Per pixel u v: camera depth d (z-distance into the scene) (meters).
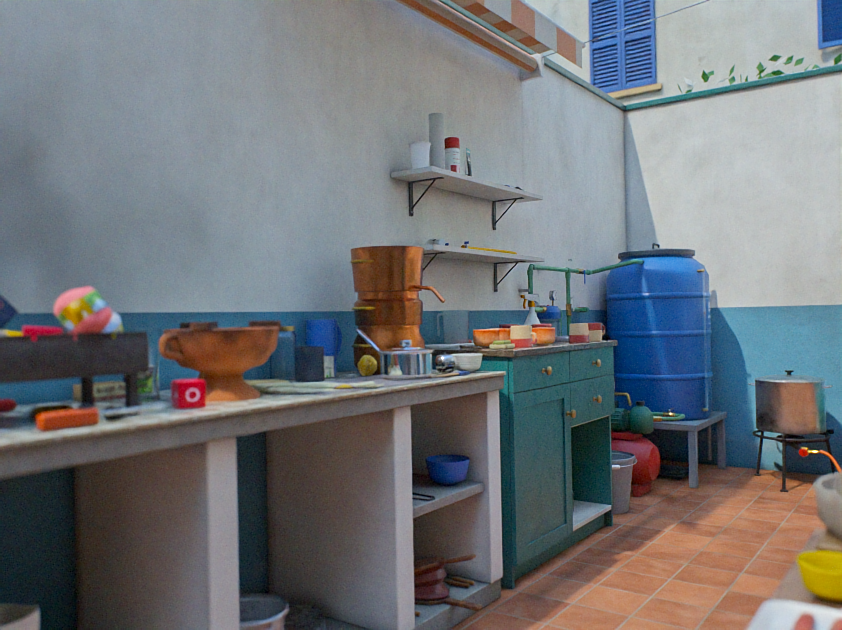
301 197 2.551
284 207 2.485
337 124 2.707
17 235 1.777
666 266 4.264
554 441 2.906
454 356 2.514
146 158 2.065
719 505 3.724
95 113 1.945
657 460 3.980
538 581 2.709
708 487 4.113
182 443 1.494
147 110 2.070
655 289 4.254
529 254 3.902
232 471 1.620
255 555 2.352
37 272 1.813
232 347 1.724
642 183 4.987
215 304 2.246
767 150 4.532
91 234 1.929
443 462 2.559
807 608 1.168
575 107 4.416
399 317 2.494
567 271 4.116
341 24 2.737
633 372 4.324
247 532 2.328
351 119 2.771
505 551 2.651
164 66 2.118
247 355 1.755
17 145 1.781
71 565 1.867
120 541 1.757
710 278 4.733
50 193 1.844
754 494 3.934
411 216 3.064
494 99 3.638
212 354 1.719
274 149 2.454
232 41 2.320
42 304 1.822
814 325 4.388
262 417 1.667
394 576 2.089
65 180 1.875
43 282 1.825
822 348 4.364
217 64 2.271
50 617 1.822
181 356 1.734
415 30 3.114
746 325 4.609
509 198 3.533
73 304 1.429
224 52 2.294
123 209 2.004
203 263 2.213
